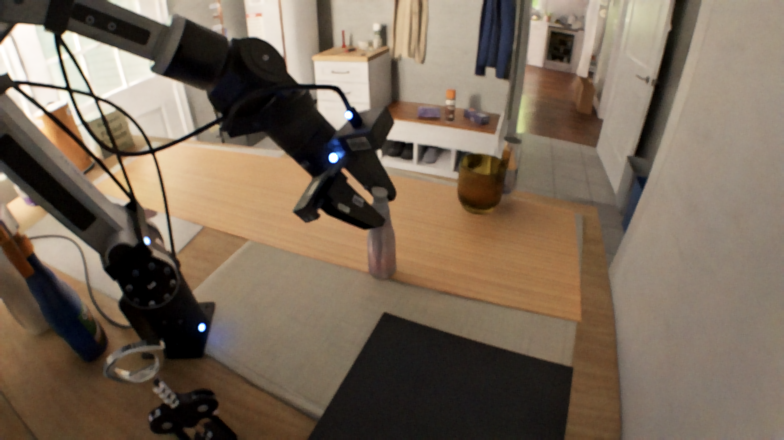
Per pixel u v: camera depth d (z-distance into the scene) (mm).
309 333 415
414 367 375
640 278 367
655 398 257
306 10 2279
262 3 2126
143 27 223
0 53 991
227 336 406
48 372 331
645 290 346
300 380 364
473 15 2285
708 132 253
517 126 3498
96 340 352
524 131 3568
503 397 340
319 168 368
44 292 295
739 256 190
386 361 381
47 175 213
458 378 362
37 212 640
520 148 564
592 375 355
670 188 325
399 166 2856
